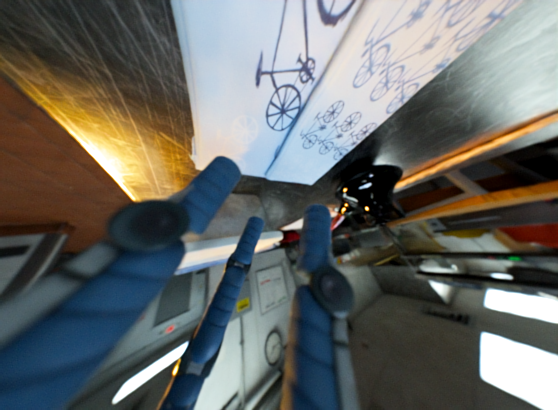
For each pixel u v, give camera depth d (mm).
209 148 130
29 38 85
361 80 109
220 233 478
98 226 1954
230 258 93
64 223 1726
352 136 157
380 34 89
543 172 1748
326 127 140
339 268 3678
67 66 91
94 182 1269
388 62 105
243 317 2075
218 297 78
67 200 1425
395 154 251
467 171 1491
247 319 2091
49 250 1629
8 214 1496
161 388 3086
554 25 145
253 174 186
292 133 135
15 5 79
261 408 1747
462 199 675
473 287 1818
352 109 129
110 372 4318
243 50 83
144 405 2909
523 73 177
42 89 99
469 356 2271
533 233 1561
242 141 133
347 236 3540
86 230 1991
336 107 123
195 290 5585
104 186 1326
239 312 1989
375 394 1867
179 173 169
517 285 1599
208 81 89
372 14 83
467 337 2565
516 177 982
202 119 107
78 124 114
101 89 98
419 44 102
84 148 130
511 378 2068
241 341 1926
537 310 3276
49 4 78
